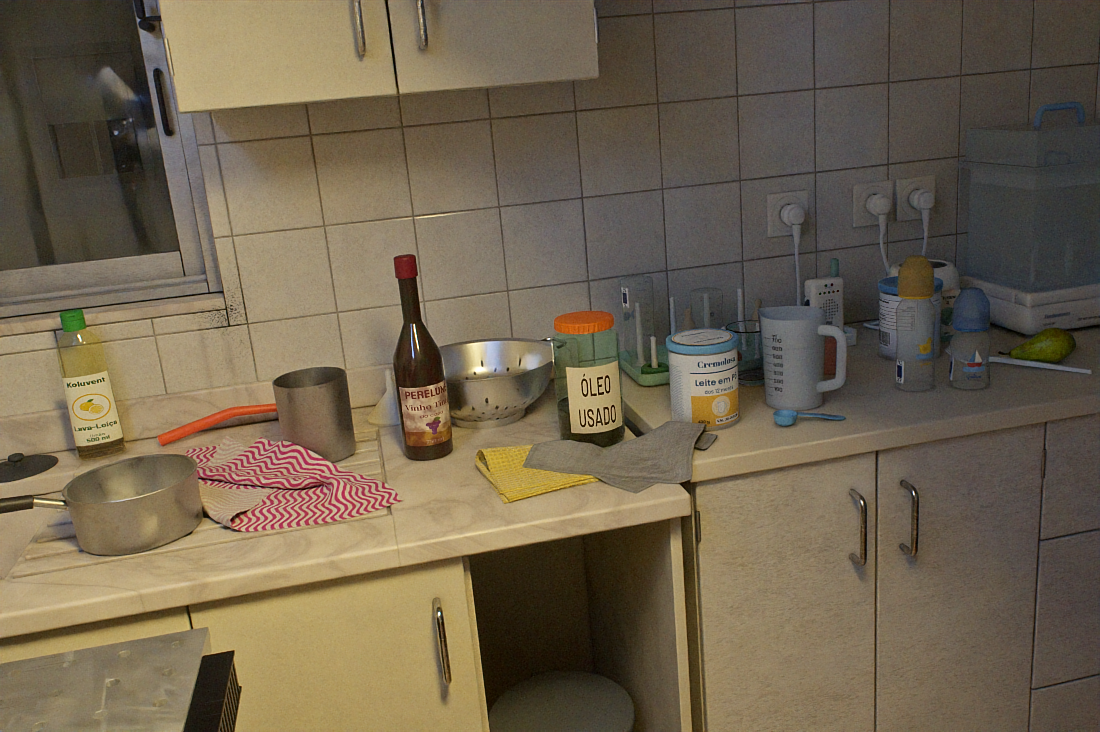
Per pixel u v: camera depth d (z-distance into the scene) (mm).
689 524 1378
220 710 860
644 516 1247
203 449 1578
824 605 1426
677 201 1784
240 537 1247
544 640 1933
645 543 1436
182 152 1679
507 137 1686
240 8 1251
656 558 1388
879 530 1415
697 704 1465
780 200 1819
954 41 1828
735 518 1356
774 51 1755
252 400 1680
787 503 1369
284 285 1664
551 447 1380
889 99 1829
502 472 1356
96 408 1557
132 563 1196
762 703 1445
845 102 1810
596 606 1862
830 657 1452
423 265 1709
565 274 1771
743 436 1382
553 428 1539
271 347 1685
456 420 1585
